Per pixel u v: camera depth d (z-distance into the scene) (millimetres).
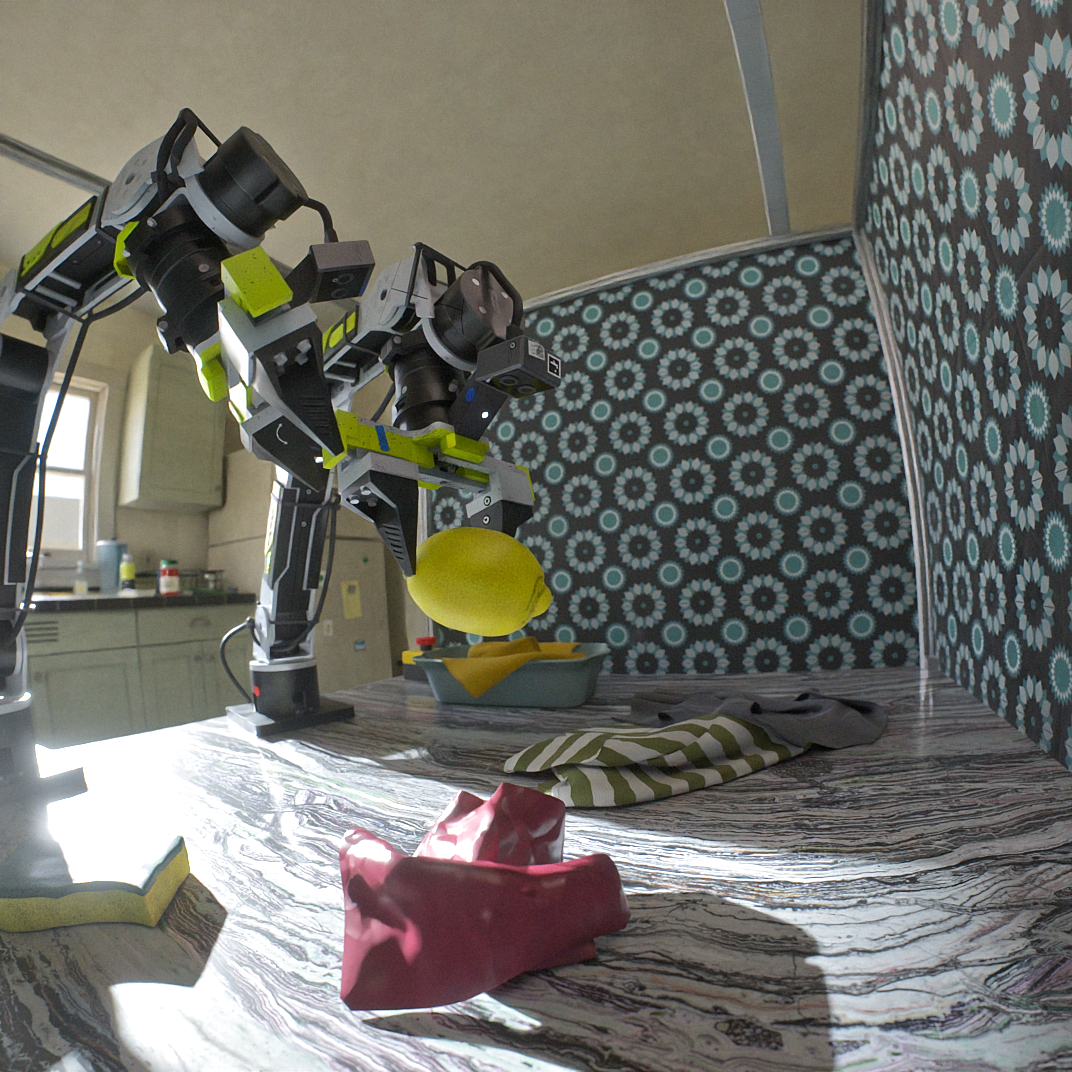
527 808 246
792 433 762
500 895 176
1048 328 250
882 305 677
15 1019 97
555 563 942
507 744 517
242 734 541
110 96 948
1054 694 288
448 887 173
